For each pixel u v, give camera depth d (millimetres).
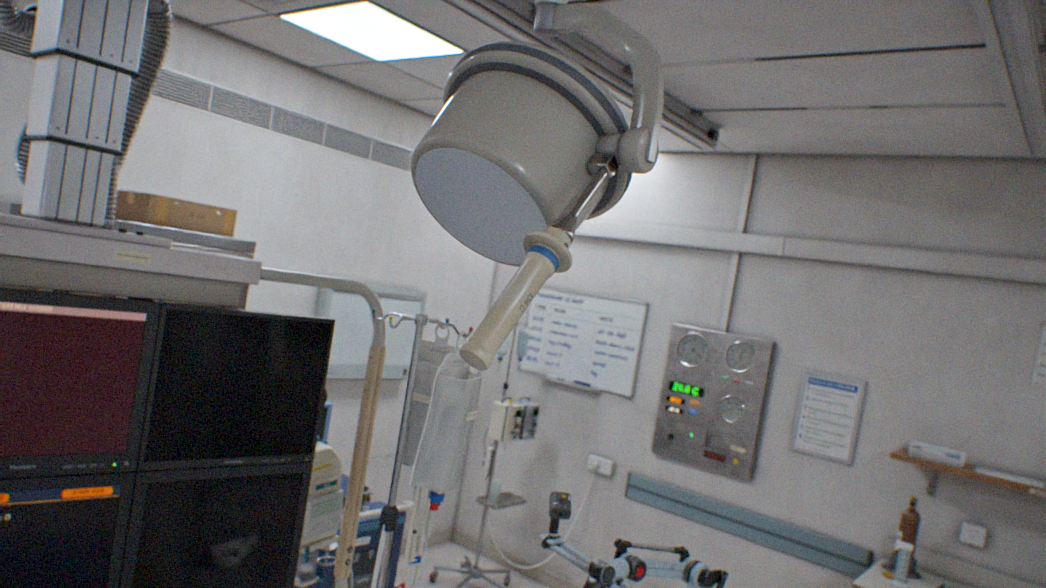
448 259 4970
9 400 1453
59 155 1487
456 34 2993
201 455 1726
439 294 4953
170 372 1653
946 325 3580
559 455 4905
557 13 948
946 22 2155
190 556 1741
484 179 868
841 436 3831
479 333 739
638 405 4573
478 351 725
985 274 3457
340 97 4116
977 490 3452
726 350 4189
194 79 3478
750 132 3781
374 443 4698
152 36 1833
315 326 1879
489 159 834
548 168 845
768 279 4133
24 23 2133
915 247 3689
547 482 4948
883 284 3767
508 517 5126
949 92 2730
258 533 1851
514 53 873
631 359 4615
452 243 4977
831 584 3813
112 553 1619
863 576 3320
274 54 3763
